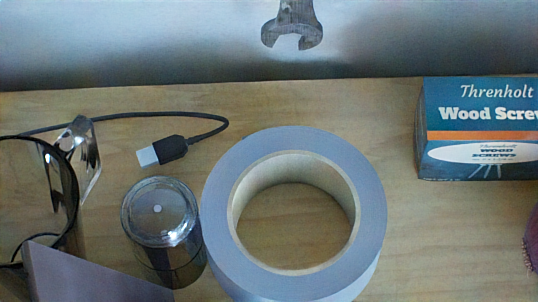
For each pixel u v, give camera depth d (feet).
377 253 2.143
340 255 2.143
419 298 2.267
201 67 2.549
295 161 2.265
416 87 2.462
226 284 2.200
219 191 2.199
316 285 2.119
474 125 2.169
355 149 2.232
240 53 2.493
